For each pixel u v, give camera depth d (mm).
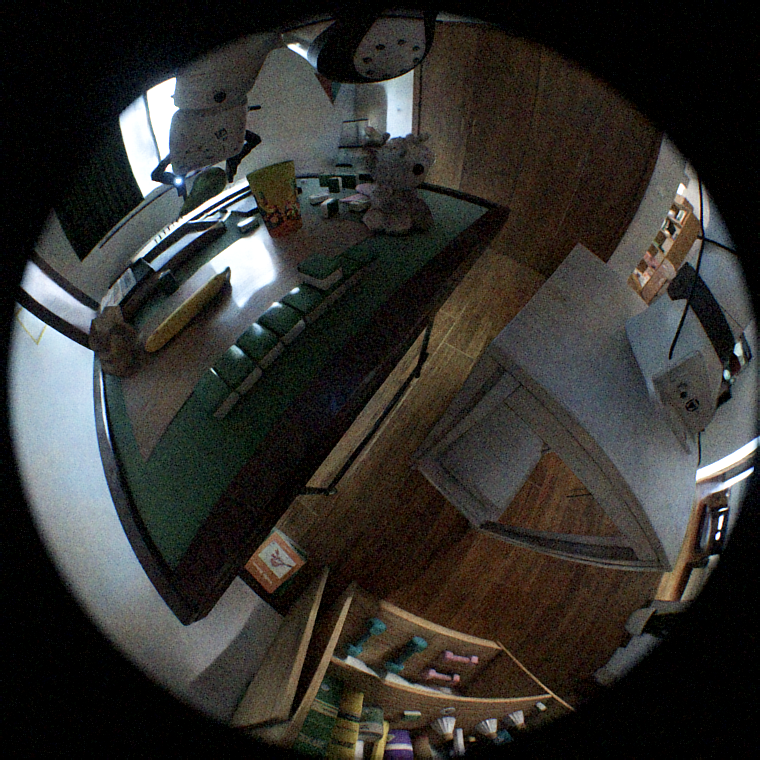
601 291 209
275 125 963
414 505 799
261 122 843
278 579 600
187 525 124
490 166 1013
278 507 144
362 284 242
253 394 181
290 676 125
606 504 131
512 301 1312
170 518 123
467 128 824
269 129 962
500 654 372
